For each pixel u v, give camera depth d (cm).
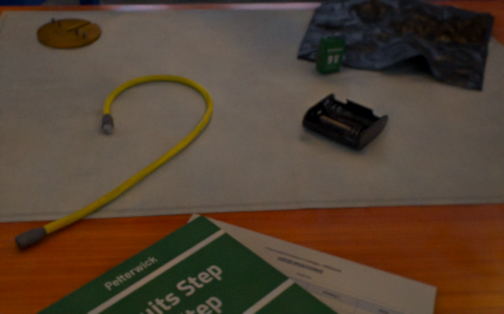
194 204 54.2
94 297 41.0
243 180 57.0
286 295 41.4
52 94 69.5
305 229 51.8
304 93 70.3
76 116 65.8
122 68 74.7
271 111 66.9
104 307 40.3
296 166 58.8
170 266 43.4
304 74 74.1
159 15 88.1
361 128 62.1
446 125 65.1
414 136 63.4
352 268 47.5
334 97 66.4
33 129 63.6
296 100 69.0
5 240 50.3
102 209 53.5
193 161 59.4
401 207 54.3
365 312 44.0
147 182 56.6
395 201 54.8
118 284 42.0
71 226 51.8
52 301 45.2
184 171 58.1
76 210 53.3
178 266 43.4
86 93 69.7
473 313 44.7
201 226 46.8
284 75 73.8
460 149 61.5
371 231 51.7
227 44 80.4
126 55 77.5
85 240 50.4
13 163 58.8
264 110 67.1
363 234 51.4
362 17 85.6
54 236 50.8
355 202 54.6
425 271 48.0
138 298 41.0
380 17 86.7
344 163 59.4
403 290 45.8
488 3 93.4
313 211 53.7
